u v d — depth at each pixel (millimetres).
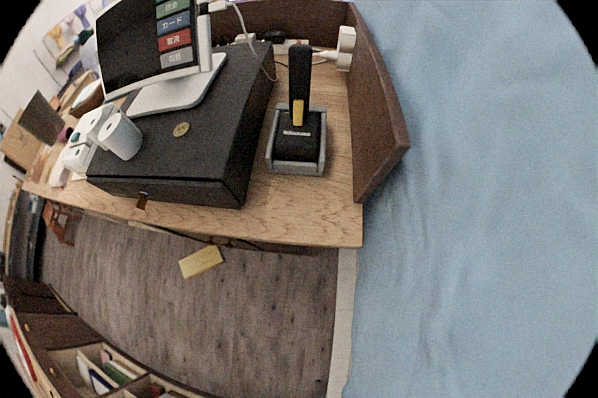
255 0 321
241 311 1027
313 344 961
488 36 57
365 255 360
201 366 882
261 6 339
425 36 127
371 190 246
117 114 178
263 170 319
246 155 280
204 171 208
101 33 112
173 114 244
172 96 242
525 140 54
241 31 415
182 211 296
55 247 1074
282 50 434
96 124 179
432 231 158
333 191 306
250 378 873
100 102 431
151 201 303
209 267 1086
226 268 1114
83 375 369
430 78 147
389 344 189
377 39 265
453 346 90
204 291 1061
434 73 138
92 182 222
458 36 88
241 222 290
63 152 342
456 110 115
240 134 243
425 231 170
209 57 183
